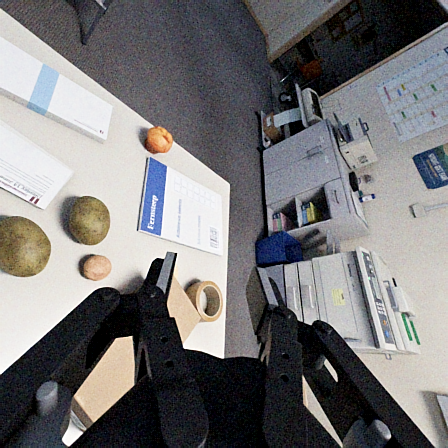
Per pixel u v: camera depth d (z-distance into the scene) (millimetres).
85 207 445
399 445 76
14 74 464
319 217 2494
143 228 589
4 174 411
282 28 5148
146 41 2080
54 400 69
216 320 695
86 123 547
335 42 5487
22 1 1345
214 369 85
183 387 69
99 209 458
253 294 148
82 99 558
